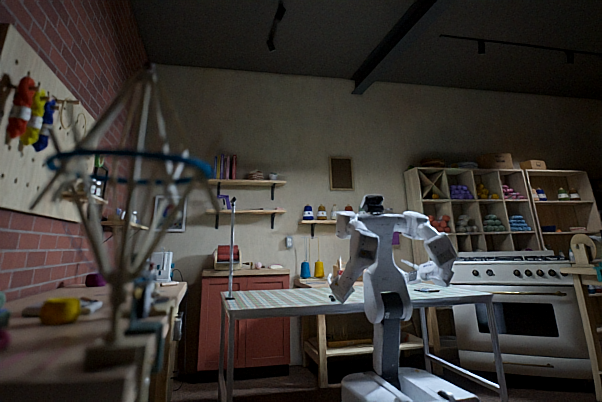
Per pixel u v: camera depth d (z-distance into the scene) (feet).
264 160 13.213
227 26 11.391
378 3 10.429
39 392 1.824
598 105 17.705
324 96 14.624
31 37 4.921
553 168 15.814
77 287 6.390
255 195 12.717
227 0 10.185
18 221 4.853
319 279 11.530
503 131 15.916
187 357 10.656
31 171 4.895
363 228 6.312
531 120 16.466
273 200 12.789
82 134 6.749
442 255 6.521
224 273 10.628
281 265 12.104
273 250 12.215
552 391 8.525
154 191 12.057
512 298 9.354
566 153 16.252
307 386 9.454
